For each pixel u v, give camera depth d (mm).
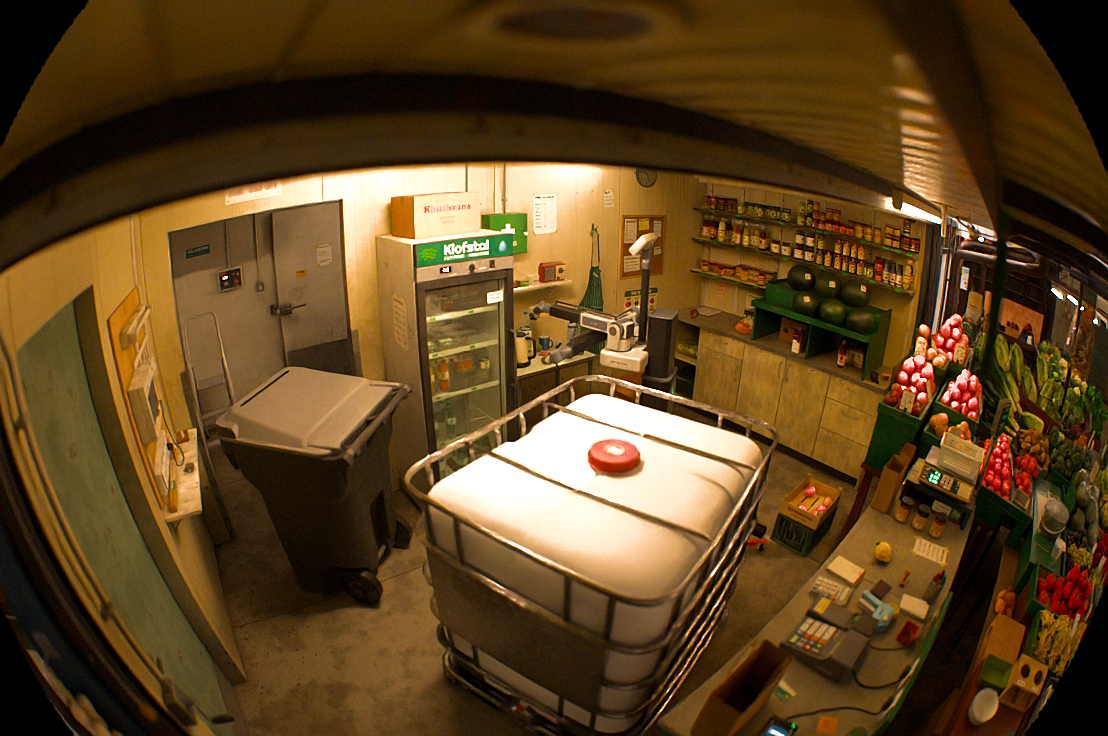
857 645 1158
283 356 4658
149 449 1625
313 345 4759
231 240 3949
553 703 1673
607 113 706
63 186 295
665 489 1738
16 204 223
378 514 2775
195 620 1623
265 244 4190
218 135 417
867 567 1594
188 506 1707
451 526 1655
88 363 1142
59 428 808
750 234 4325
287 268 4344
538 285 3684
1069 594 828
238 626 2201
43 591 342
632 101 726
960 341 2734
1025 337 5085
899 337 3465
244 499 3344
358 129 531
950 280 3417
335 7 251
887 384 3256
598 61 494
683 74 522
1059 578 994
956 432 1975
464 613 1727
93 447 1097
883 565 1584
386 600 2610
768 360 4029
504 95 598
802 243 3844
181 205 2124
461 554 1627
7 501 294
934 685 1628
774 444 1932
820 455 3761
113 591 874
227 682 1737
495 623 1620
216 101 383
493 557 1555
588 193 3878
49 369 785
